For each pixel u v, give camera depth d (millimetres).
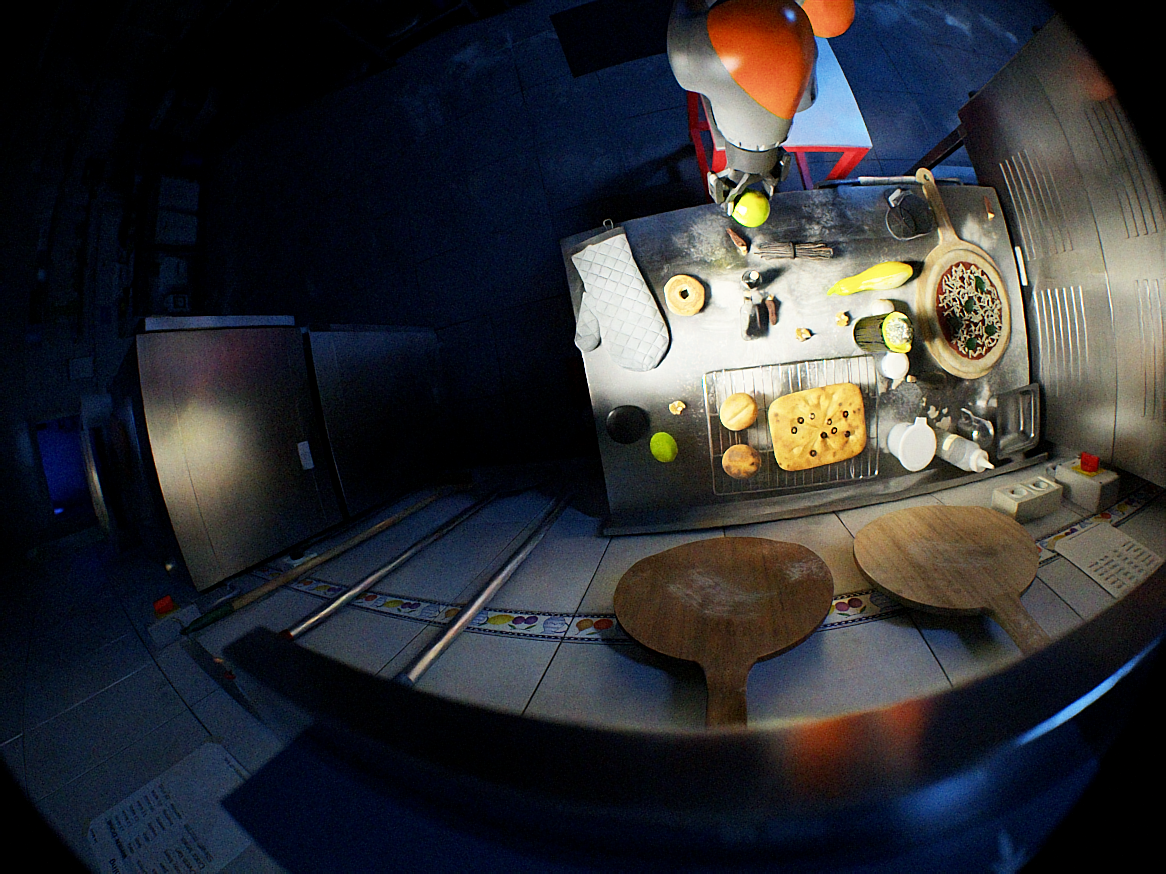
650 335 804
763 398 769
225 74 2408
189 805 157
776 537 675
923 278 577
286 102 2213
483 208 1807
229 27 2239
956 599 276
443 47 1690
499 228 1799
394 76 1835
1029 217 363
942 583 313
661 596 519
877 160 1127
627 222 800
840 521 648
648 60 1377
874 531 493
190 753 241
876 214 599
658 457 822
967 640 243
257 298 2576
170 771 192
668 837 55
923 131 973
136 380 630
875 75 985
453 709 103
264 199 2417
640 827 56
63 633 380
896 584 359
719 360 790
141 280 2201
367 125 1961
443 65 1716
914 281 596
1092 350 263
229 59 2572
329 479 1196
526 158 1685
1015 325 490
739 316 759
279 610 682
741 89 271
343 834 67
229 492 840
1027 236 393
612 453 906
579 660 476
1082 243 221
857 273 647
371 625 623
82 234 1652
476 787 72
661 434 823
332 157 2097
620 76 1444
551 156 1644
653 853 58
